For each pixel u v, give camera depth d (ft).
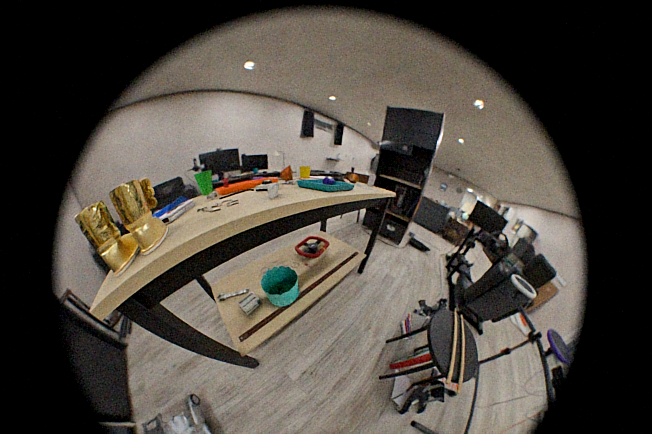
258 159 5.081
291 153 6.885
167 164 2.376
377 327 2.585
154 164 1.864
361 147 10.804
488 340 1.883
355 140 9.582
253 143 4.852
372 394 1.589
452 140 3.585
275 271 2.206
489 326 2.233
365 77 1.608
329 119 6.403
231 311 1.857
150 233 0.292
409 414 1.197
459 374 0.672
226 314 1.801
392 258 4.554
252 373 1.729
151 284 0.346
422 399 1.263
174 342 0.511
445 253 5.673
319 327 2.545
